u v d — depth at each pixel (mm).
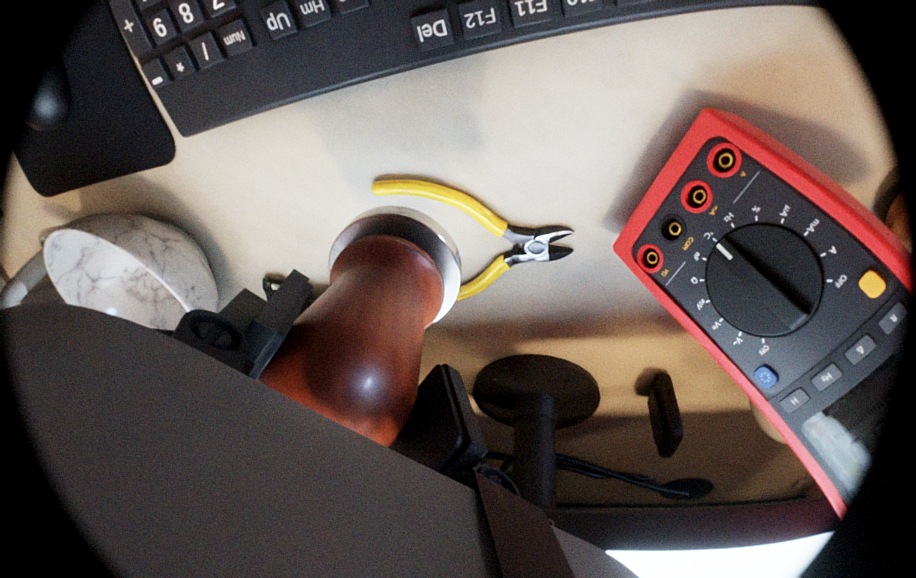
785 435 147
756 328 153
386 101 202
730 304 162
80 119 229
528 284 267
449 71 188
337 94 203
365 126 212
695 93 175
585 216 228
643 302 262
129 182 262
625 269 247
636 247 200
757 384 156
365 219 159
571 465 424
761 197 146
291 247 279
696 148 166
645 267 197
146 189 264
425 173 225
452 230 248
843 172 182
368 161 226
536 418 312
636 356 297
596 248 240
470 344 318
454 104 198
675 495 442
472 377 347
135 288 305
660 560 163
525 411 318
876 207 189
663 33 162
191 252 257
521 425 313
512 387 330
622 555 169
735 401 316
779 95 167
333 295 119
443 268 166
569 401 331
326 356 95
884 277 112
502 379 328
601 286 259
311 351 96
